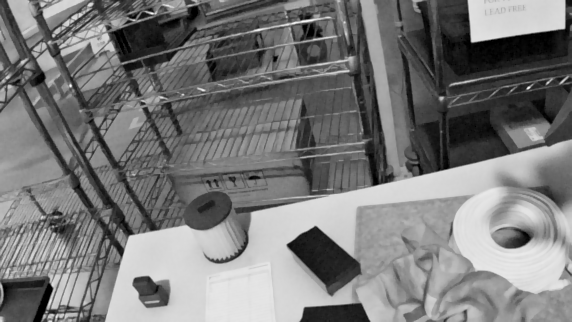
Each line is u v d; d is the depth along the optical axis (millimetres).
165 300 630
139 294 623
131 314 633
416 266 516
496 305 447
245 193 1387
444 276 414
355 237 647
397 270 513
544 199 524
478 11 875
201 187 1393
